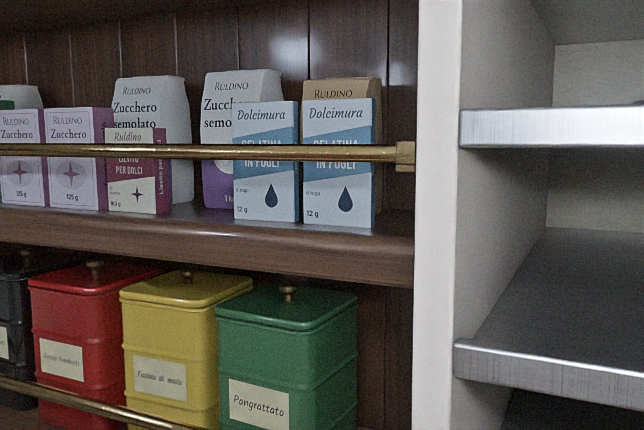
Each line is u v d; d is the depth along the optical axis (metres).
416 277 0.252
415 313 0.254
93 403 0.658
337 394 0.634
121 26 0.861
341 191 0.565
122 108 0.763
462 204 0.251
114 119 0.772
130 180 0.678
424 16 0.236
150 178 0.664
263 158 0.515
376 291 0.729
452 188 0.240
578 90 0.611
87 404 0.660
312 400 0.587
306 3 0.723
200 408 0.666
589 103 0.608
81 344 0.722
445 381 0.251
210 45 0.795
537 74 0.480
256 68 0.767
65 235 0.634
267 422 0.606
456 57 0.232
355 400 0.677
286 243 0.509
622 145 0.210
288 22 0.737
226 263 0.541
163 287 0.707
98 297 0.710
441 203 0.242
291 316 0.591
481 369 0.244
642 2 0.417
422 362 0.255
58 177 0.725
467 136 0.234
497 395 0.377
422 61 0.239
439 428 0.255
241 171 0.614
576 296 0.361
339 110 0.555
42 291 0.740
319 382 0.593
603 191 0.613
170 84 0.747
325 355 0.603
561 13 0.452
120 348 0.749
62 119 0.709
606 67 0.597
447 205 0.241
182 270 0.718
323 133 0.566
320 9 0.716
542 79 0.517
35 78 0.957
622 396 0.220
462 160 0.246
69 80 0.923
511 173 0.379
